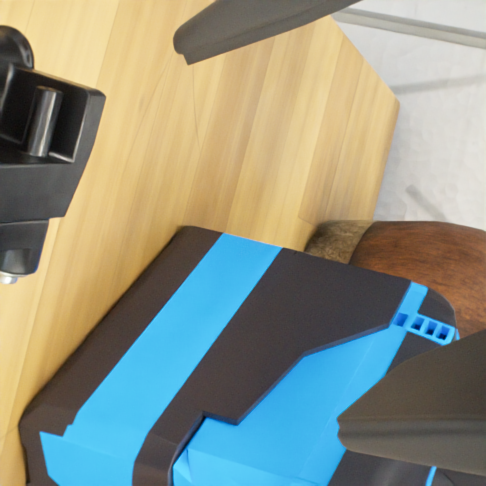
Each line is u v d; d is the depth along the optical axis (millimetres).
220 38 94
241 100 440
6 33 222
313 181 550
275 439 326
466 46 685
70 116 213
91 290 359
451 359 108
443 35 697
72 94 212
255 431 329
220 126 427
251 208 478
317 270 389
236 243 401
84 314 358
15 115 218
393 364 354
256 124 461
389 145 675
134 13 343
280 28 90
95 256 356
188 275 386
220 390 339
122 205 366
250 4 90
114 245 367
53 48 305
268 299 376
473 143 678
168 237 405
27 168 201
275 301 375
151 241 393
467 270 527
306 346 357
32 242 210
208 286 380
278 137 489
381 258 540
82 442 326
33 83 216
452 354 109
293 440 326
